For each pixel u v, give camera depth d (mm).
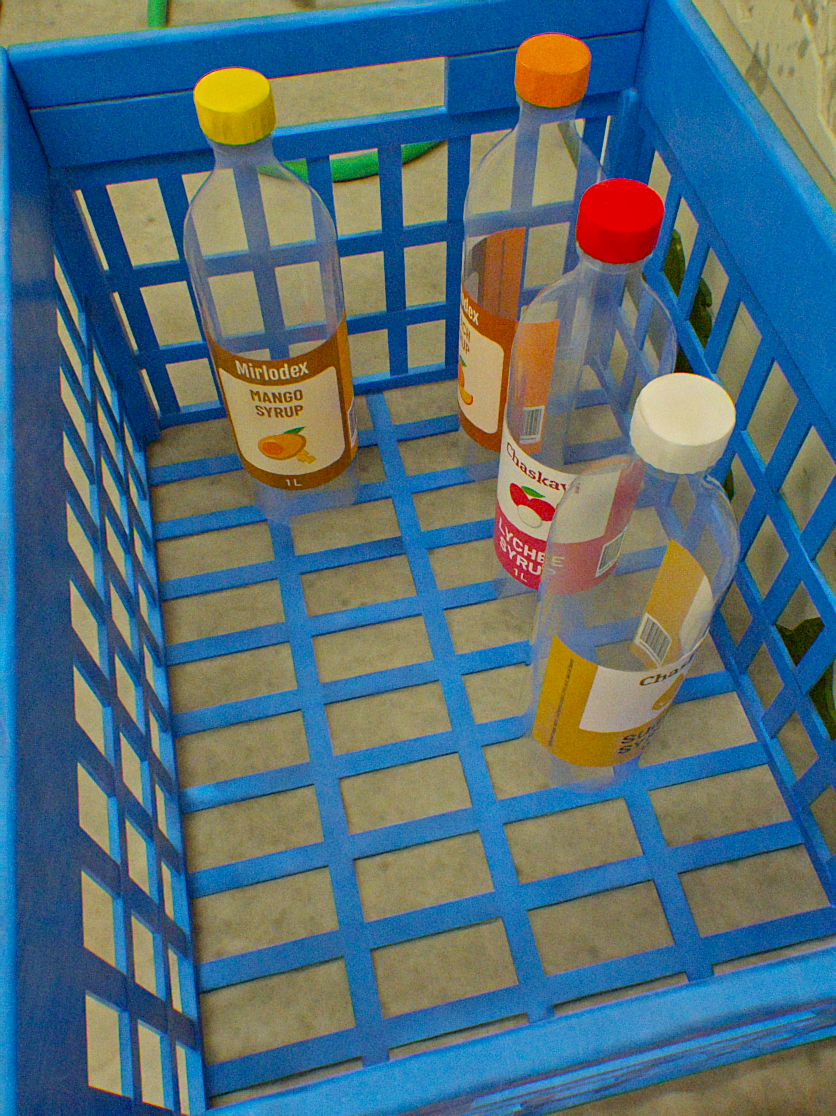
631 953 526
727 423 337
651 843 554
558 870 549
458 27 518
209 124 439
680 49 509
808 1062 499
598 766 525
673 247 696
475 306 554
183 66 501
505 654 617
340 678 612
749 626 575
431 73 962
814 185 431
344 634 628
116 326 618
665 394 344
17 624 315
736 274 504
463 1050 247
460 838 558
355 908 533
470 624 633
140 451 692
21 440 363
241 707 596
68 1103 278
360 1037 500
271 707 597
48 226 496
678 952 523
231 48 500
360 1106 240
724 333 534
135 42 488
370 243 626
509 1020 508
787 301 452
